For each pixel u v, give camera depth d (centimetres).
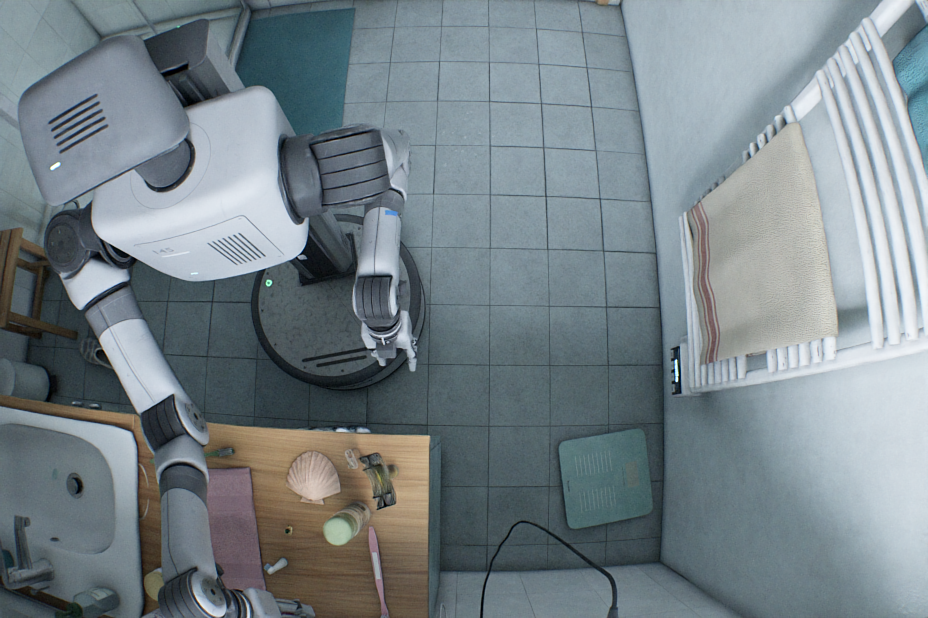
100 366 175.4
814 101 77.0
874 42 54.2
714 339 117.4
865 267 63.6
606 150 193.3
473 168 191.1
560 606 126.4
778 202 87.3
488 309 180.8
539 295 181.9
